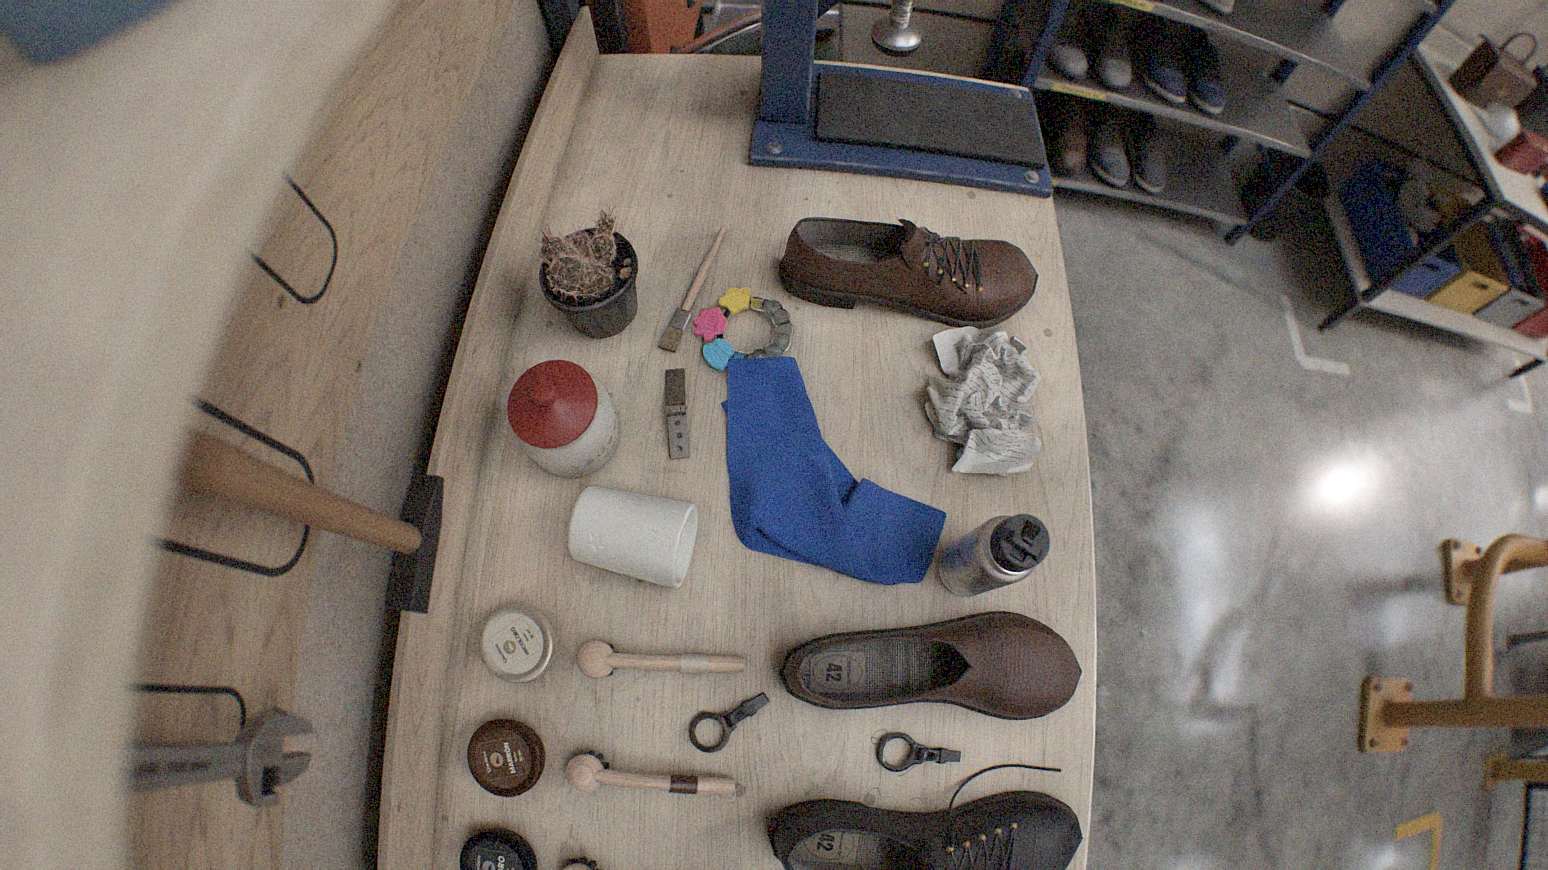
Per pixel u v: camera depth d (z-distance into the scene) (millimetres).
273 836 304
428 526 418
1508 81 945
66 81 84
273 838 303
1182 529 1540
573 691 571
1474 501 1567
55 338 61
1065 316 713
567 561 612
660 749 555
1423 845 1180
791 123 781
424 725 517
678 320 692
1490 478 1598
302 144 92
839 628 596
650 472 644
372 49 367
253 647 312
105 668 57
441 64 463
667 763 551
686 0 1119
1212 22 1123
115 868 50
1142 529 1540
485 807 529
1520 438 1660
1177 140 1844
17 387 58
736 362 671
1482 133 1036
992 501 639
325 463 390
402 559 406
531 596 600
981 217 758
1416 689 1358
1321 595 1472
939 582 611
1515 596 1440
